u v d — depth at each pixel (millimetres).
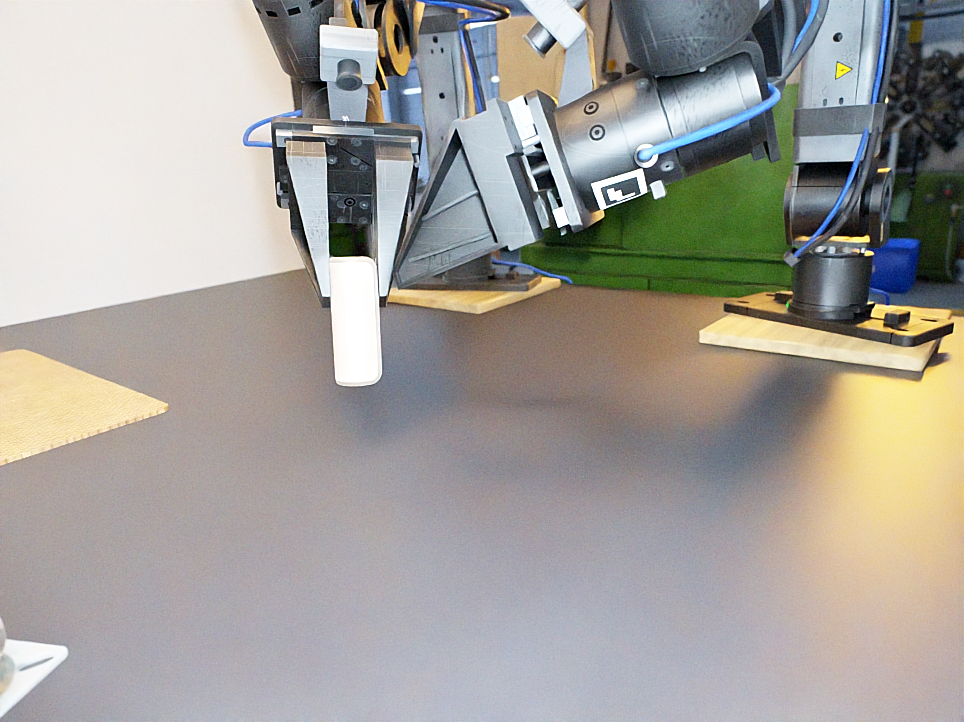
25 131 885
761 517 339
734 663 245
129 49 967
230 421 510
